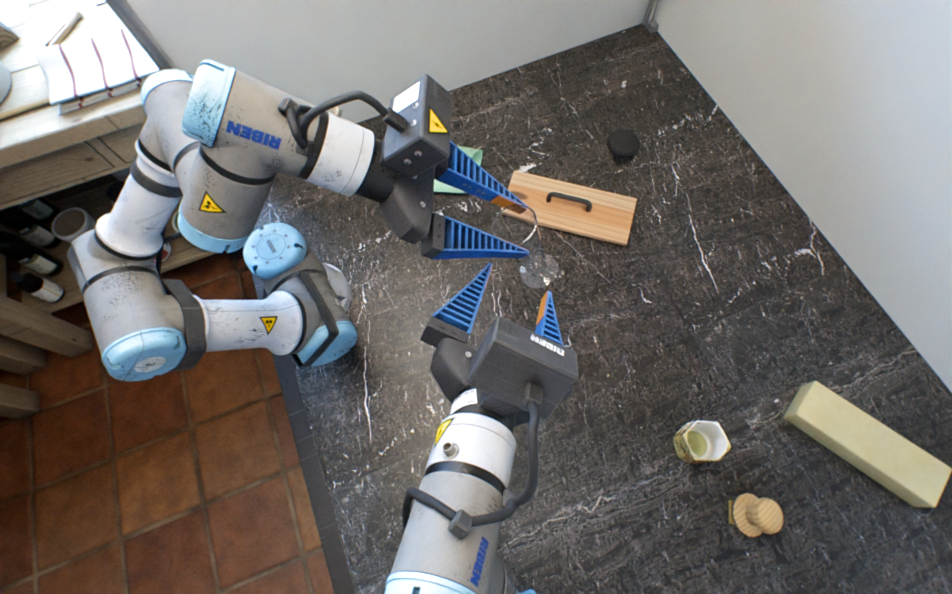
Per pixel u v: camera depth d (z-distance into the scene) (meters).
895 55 0.705
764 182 0.994
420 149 0.385
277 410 1.605
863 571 0.725
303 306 0.686
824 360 0.849
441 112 0.399
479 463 0.345
